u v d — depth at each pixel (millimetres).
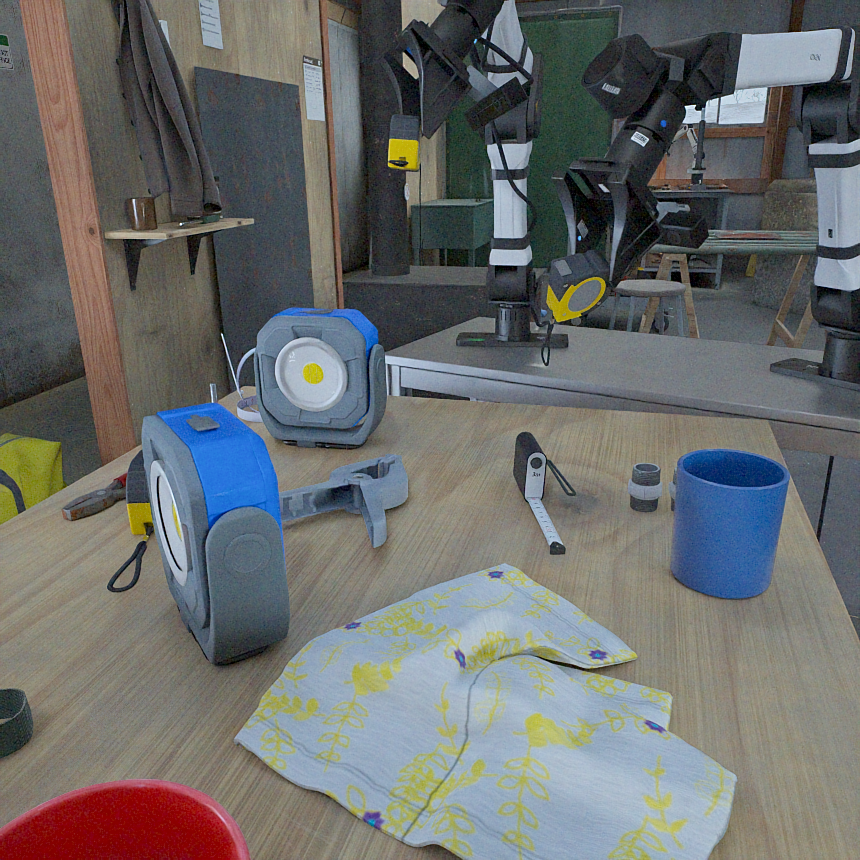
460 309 2975
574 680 474
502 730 427
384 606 590
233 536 473
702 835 378
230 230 3036
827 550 2396
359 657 490
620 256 841
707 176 7720
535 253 5946
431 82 926
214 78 2850
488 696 436
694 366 1212
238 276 3122
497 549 672
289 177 3495
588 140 5577
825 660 519
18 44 3854
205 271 2936
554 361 1256
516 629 503
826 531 2515
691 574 598
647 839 380
